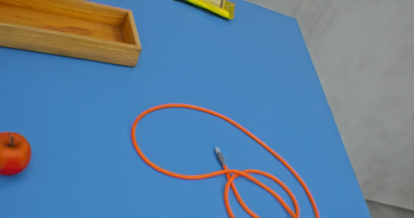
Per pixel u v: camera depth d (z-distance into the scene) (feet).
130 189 2.467
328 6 5.590
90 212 2.268
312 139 3.474
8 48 2.931
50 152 2.447
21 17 3.162
